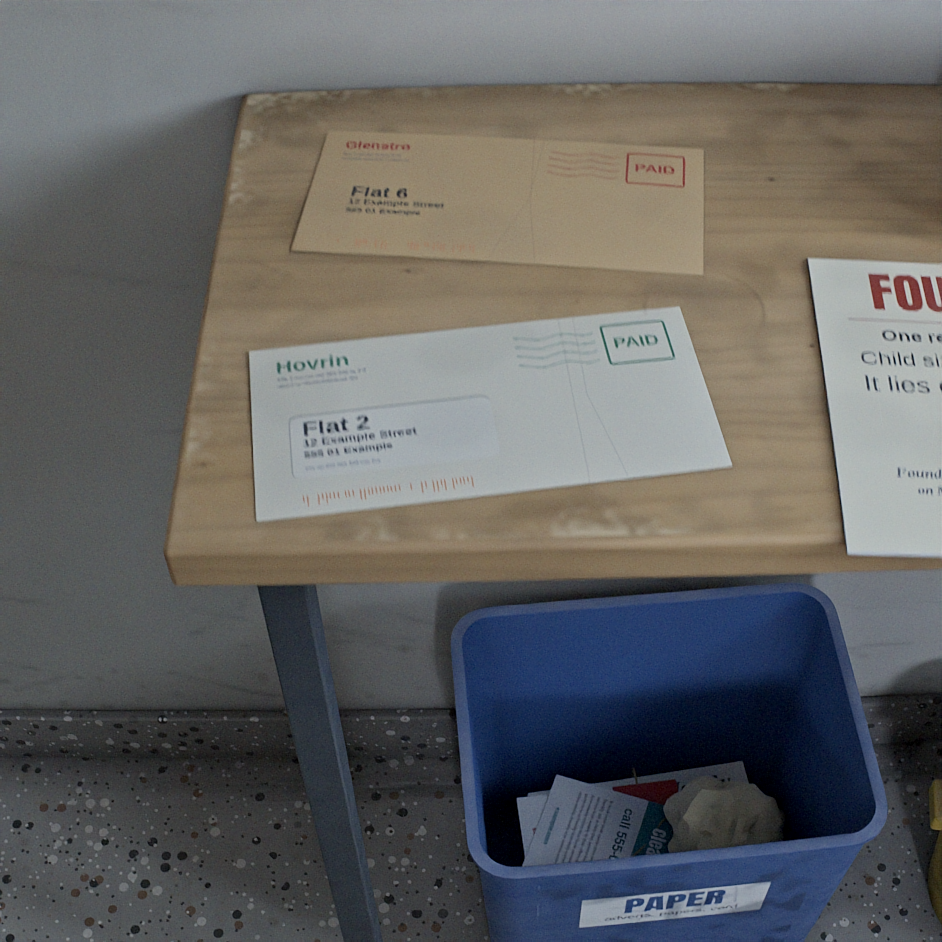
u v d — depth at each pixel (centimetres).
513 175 82.0
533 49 86.7
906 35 85.3
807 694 126.1
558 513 66.2
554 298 75.5
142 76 87.8
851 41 85.8
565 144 83.9
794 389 70.8
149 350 105.9
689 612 122.6
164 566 125.8
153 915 137.6
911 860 138.8
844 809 116.0
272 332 74.4
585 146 83.7
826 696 120.5
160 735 145.4
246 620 131.9
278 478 67.9
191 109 89.8
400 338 73.7
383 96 87.8
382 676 139.0
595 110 86.2
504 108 86.6
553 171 82.1
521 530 65.6
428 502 66.8
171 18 84.7
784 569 66.4
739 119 85.4
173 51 86.5
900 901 136.0
